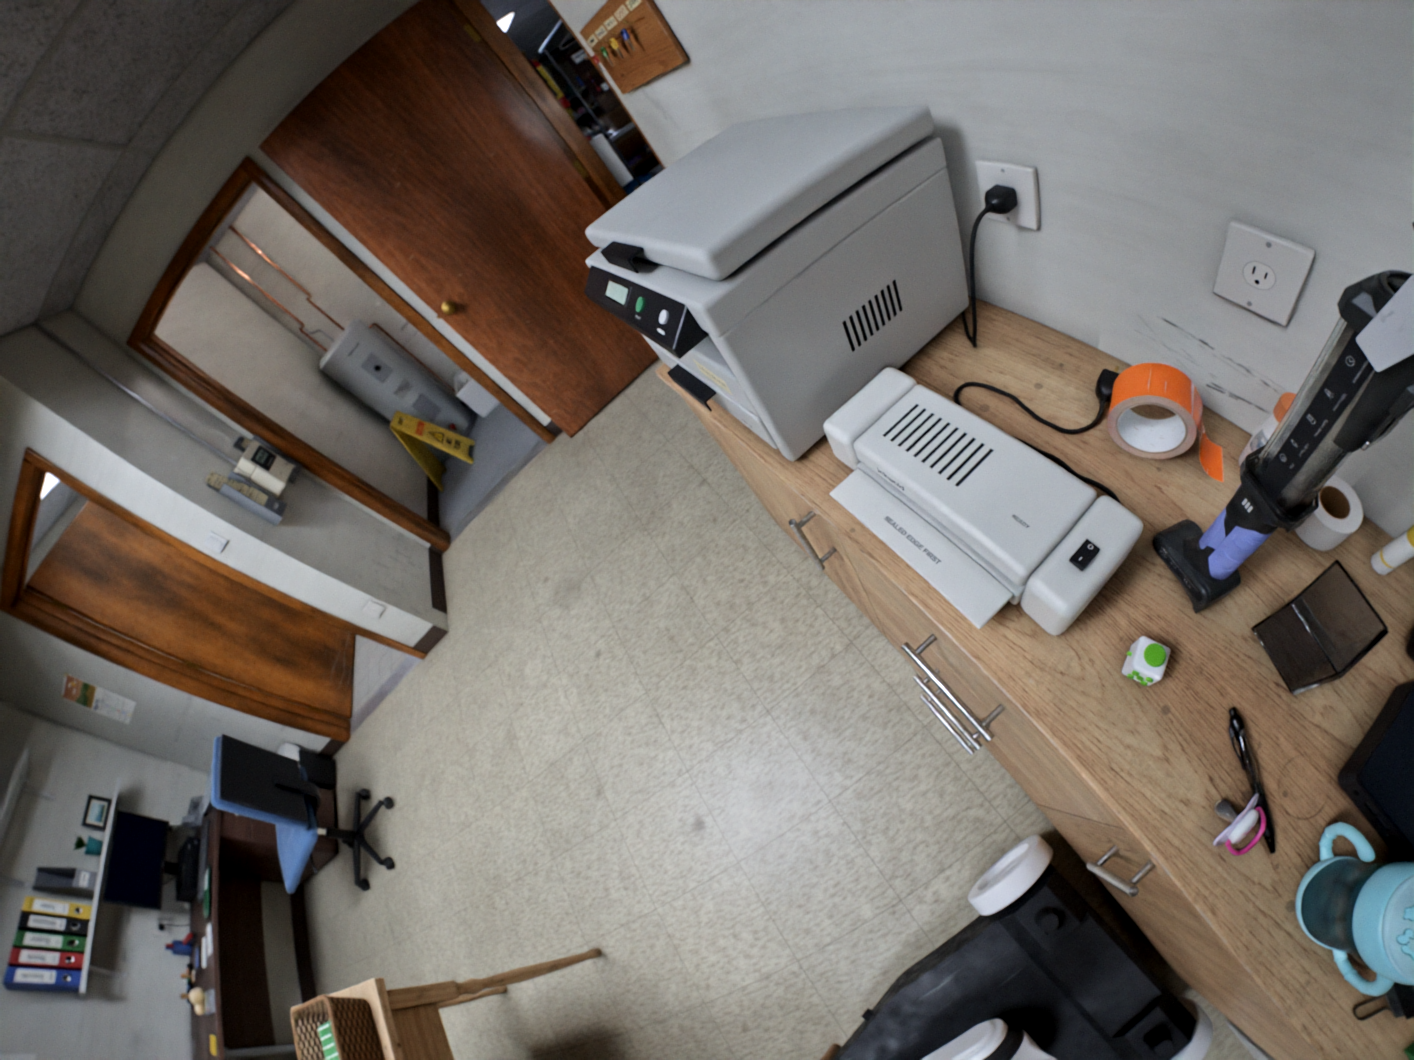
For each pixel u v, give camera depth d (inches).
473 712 71.64
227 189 40.86
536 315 77.40
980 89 13.01
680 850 44.61
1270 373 10.07
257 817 45.30
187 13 16.69
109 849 39.54
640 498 75.86
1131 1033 12.84
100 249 32.26
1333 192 4.39
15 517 27.63
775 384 20.87
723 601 58.32
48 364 27.85
